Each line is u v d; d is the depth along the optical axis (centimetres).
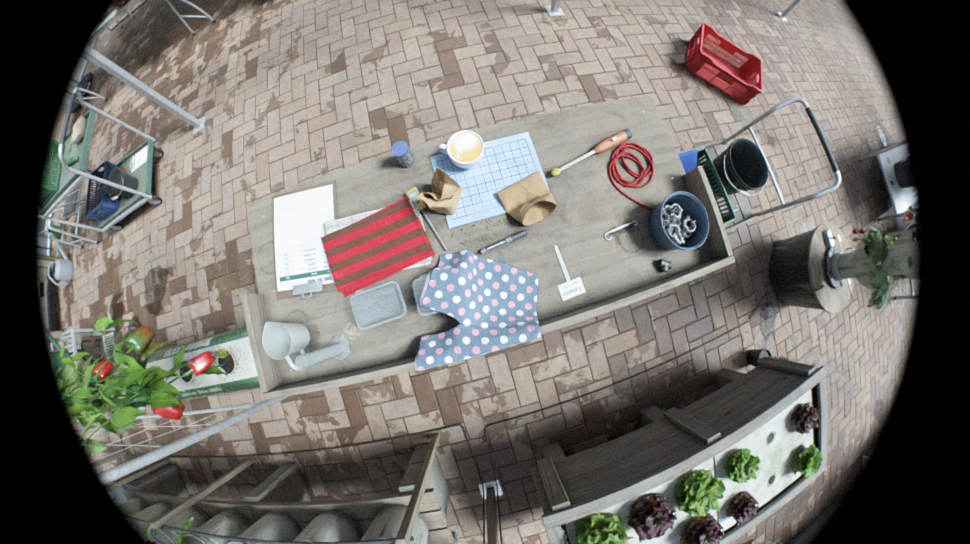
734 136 134.7
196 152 176.6
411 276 78.8
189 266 164.5
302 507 104.1
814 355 151.6
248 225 167.9
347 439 150.2
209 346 103.1
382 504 105.2
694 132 174.7
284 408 152.2
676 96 178.6
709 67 181.4
